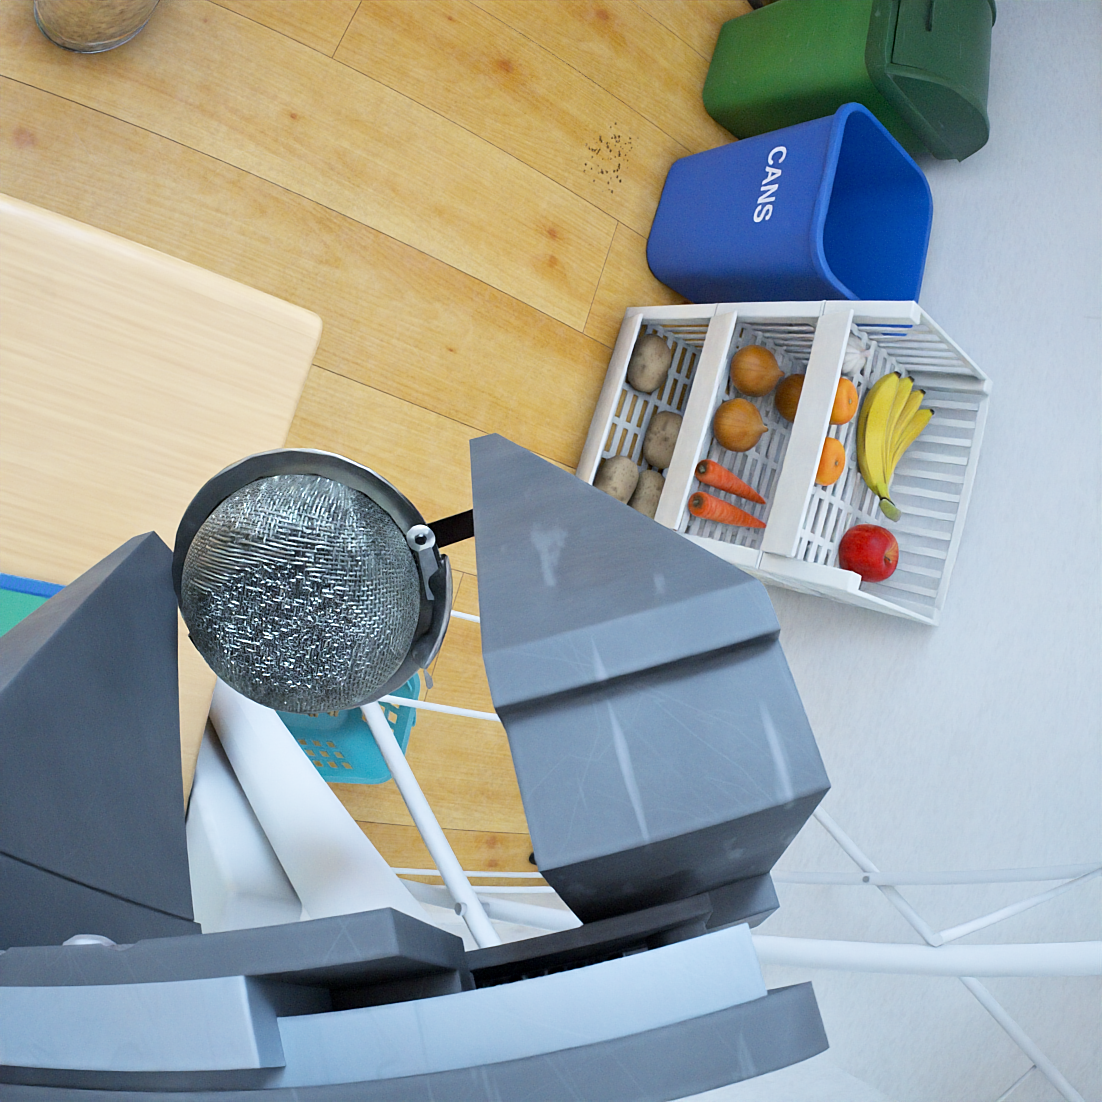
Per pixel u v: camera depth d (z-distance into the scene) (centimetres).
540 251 119.5
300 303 100.7
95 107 80.4
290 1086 5.9
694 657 7.2
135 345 23.2
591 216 123.7
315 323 26.7
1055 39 104.7
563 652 7.3
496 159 112.8
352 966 6.3
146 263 23.0
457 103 107.6
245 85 90.5
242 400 25.6
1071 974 27.9
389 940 6.1
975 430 105.4
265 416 26.1
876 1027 94.2
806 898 109.7
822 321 99.6
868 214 124.4
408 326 109.8
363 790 116.5
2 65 72.0
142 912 11.1
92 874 10.1
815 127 105.5
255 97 91.6
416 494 114.6
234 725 28.6
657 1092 5.2
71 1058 5.6
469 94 108.4
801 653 122.6
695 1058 5.3
